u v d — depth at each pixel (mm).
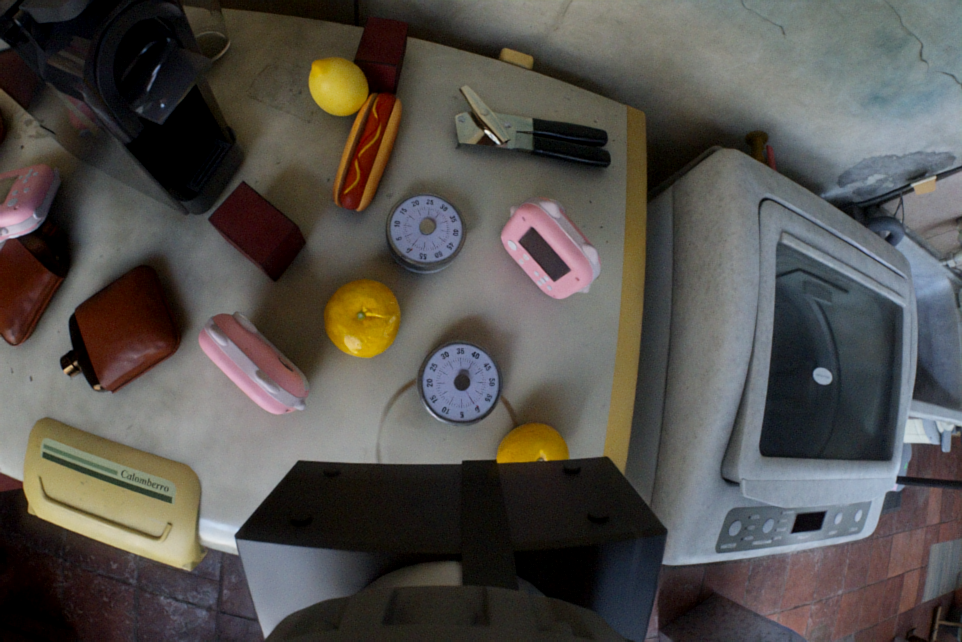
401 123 449
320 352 385
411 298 415
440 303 421
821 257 469
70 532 910
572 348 445
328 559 91
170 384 343
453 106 469
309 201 408
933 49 354
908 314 532
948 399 779
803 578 1509
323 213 409
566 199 479
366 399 388
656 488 490
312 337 386
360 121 406
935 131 476
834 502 450
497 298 436
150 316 322
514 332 433
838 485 454
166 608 949
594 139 489
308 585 91
